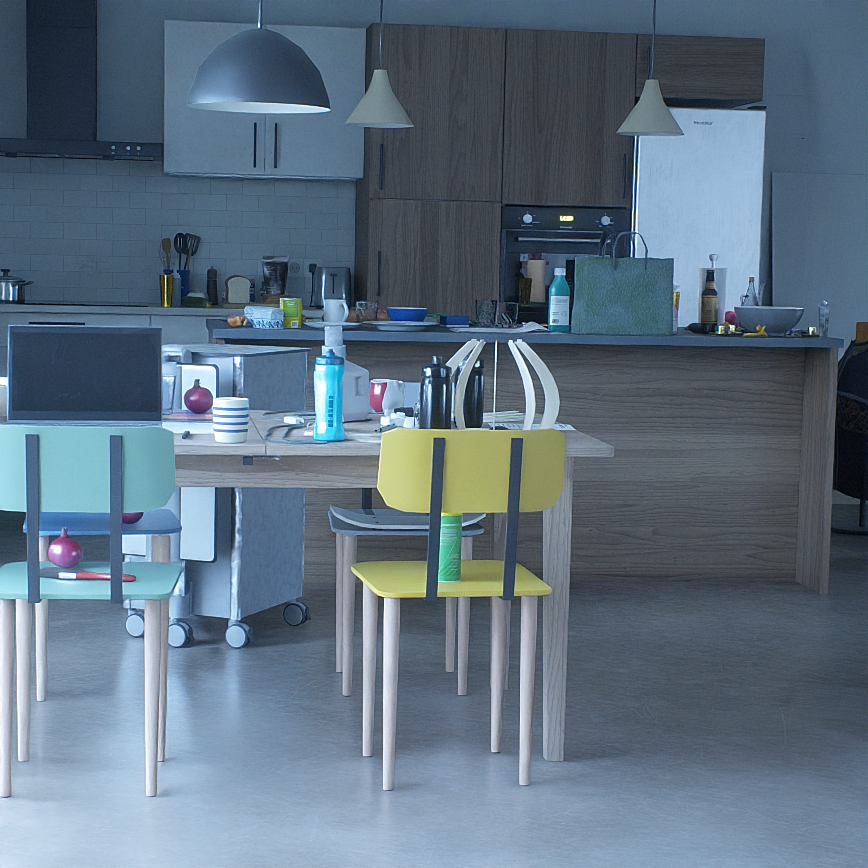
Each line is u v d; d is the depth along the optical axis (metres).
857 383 8.115
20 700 4.326
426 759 4.443
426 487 4.019
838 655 5.718
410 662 5.480
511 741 4.623
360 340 6.676
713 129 8.559
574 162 8.556
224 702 4.951
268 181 8.927
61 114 8.493
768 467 6.947
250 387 5.581
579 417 6.823
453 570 4.210
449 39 8.416
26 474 3.890
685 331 7.019
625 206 8.611
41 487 3.904
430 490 4.022
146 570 4.276
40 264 8.811
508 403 6.779
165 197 8.864
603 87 8.540
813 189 9.323
